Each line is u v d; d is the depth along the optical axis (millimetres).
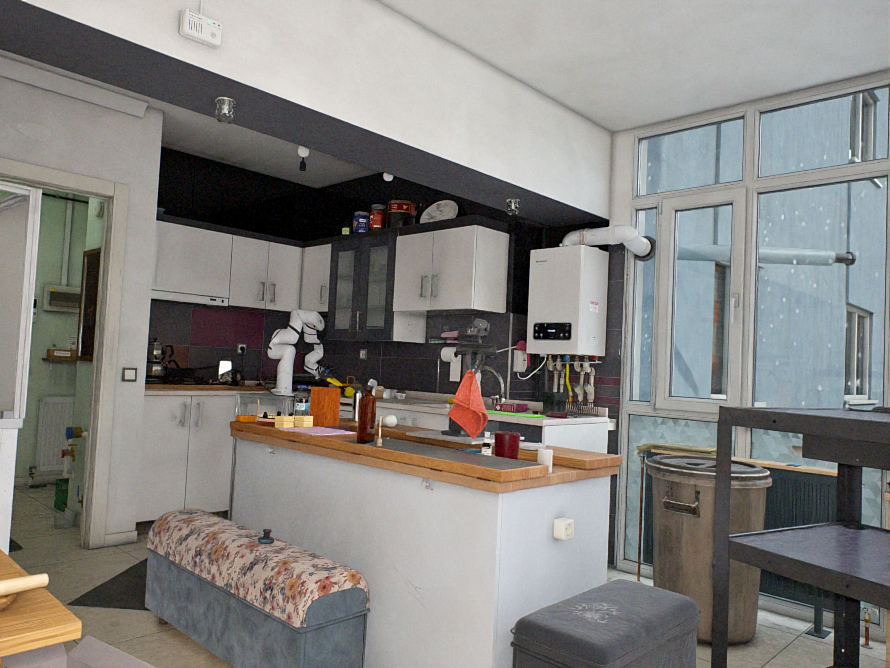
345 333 4834
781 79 3269
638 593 2113
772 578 3160
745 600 2841
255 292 4981
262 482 2890
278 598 2166
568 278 3900
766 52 3008
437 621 2131
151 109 4044
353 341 5111
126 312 3944
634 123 3932
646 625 1880
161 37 2098
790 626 3118
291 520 2722
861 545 1961
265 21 2364
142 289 4010
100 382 3833
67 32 1991
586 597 2062
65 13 1900
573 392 4176
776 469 3174
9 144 3511
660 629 1910
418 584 2200
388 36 2782
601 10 2725
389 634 2280
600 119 3895
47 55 2154
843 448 1701
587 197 3903
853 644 2236
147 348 4302
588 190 3911
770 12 2680
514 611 2051
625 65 3199
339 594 2178
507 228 4276
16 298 2444
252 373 5324
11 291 2488
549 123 3623
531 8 2735
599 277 3977
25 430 5453
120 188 3903
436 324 4653
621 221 4030
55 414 5501
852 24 2740
